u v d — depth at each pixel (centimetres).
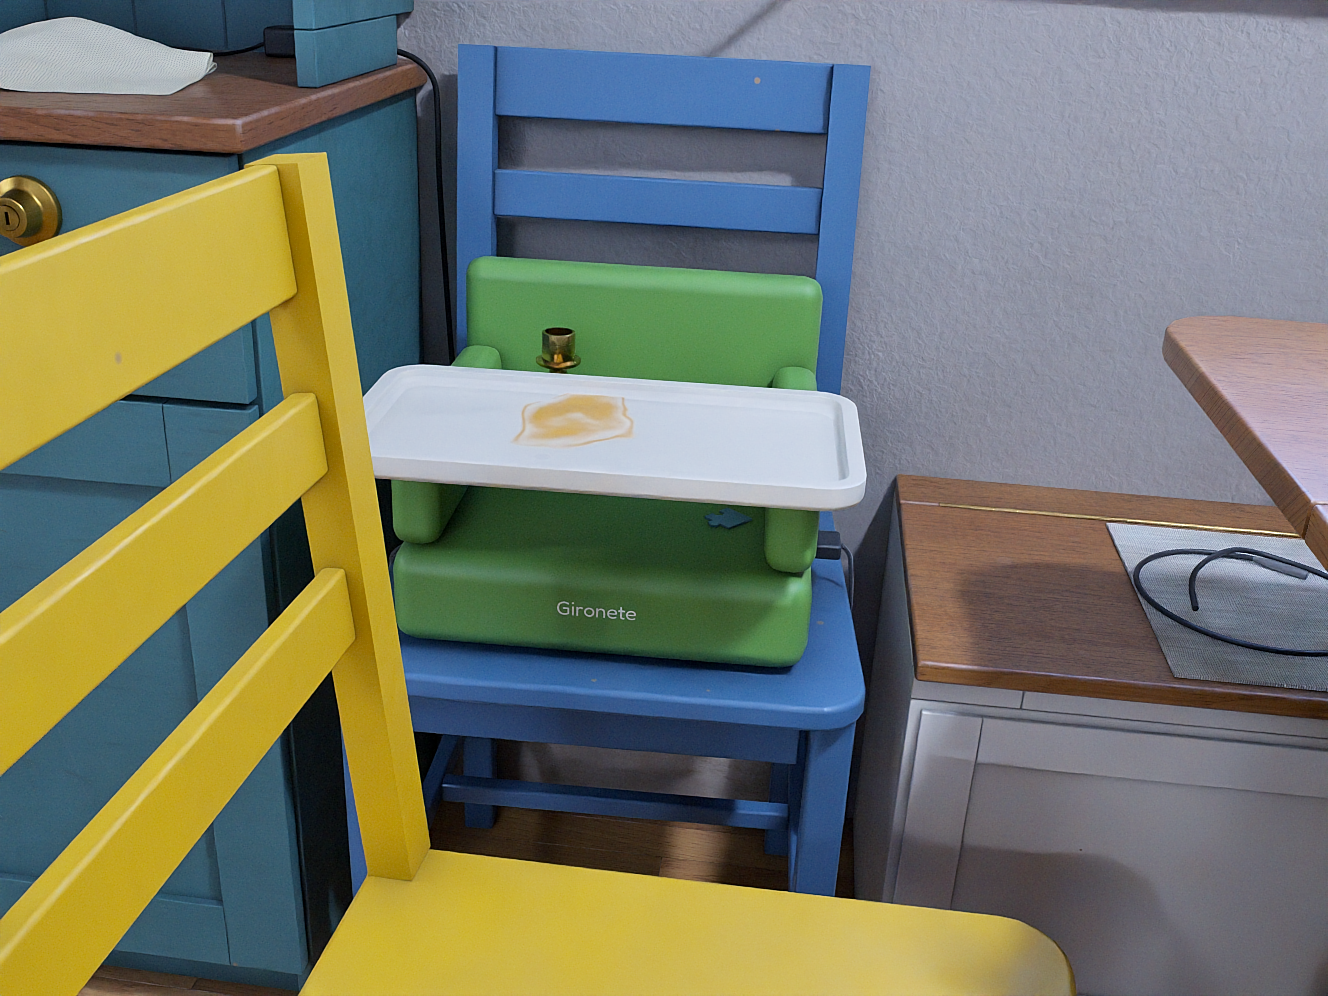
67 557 106.6
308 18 103.0
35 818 118.3
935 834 111.6
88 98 95.2
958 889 114.3
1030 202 128.3
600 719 104.4
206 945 120.9
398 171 127.5
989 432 138.1
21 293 44.4
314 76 104.7
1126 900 112.7
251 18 129.0
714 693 99.9
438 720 105.8
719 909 78.0
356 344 119.9
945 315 133.8
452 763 135.8
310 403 66.4
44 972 46.0
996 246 130.4
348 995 70.4
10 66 99.4
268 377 100.5
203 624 106.6
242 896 117.9
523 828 155.1
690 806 129.4
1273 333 91.8
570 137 131.2
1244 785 106.2
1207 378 81.6
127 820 51.0
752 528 107.5
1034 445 138.1
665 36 126.2
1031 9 121.3
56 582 47.4
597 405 103.6
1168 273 129.4
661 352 120.3
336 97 106.1
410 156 130.9
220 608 105.8
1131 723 105.8
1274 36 119.7
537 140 131.7
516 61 124.5
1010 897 114.0
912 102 125.9
